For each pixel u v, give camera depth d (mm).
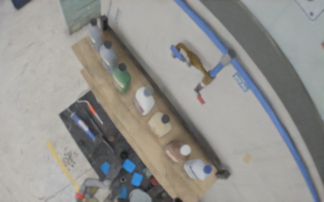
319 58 295
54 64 2864
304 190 494
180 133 1040
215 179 972
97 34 997
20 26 3018
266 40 397
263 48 418
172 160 980
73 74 2853
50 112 2612
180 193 928
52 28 3077
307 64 335
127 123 1023
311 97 363
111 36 1186
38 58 2860
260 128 610
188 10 528
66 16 2652
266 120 564
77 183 2340
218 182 1231
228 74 626
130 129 1014
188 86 898
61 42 3007
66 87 2771
